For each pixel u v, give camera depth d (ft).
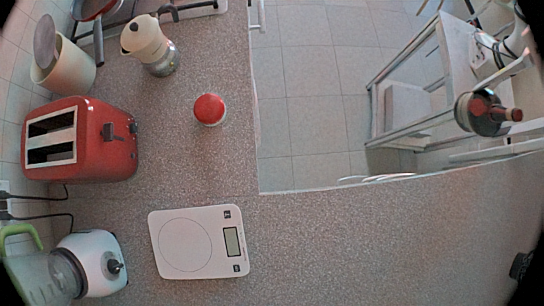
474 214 1.769
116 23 1.860
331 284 1.725
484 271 1.688
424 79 5.024
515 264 1.602
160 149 1.846
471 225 1.757
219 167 1.831
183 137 1.856
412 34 5.162
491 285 1.658
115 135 1.489
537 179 1.790
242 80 1.904
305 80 5.001
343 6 5.225
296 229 1.779
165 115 1.876
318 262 1.748
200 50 1.936
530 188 1.780
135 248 1.755
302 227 1.780
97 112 1.319
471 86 2.090
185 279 1.731
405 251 1.747
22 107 1.456
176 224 1.725
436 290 1.690
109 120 1.442
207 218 1.731
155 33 1.429
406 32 5.165
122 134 1.597
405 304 1.685
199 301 1.708
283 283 1.730
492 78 0.667
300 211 1.794
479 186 1.799
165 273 1.679
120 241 1.760
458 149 4.836
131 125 1.704
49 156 1.445
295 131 4.884
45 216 1.392
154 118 1.874
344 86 4.989
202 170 1.828
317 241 1.768
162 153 1.843
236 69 1.915
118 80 1.915
